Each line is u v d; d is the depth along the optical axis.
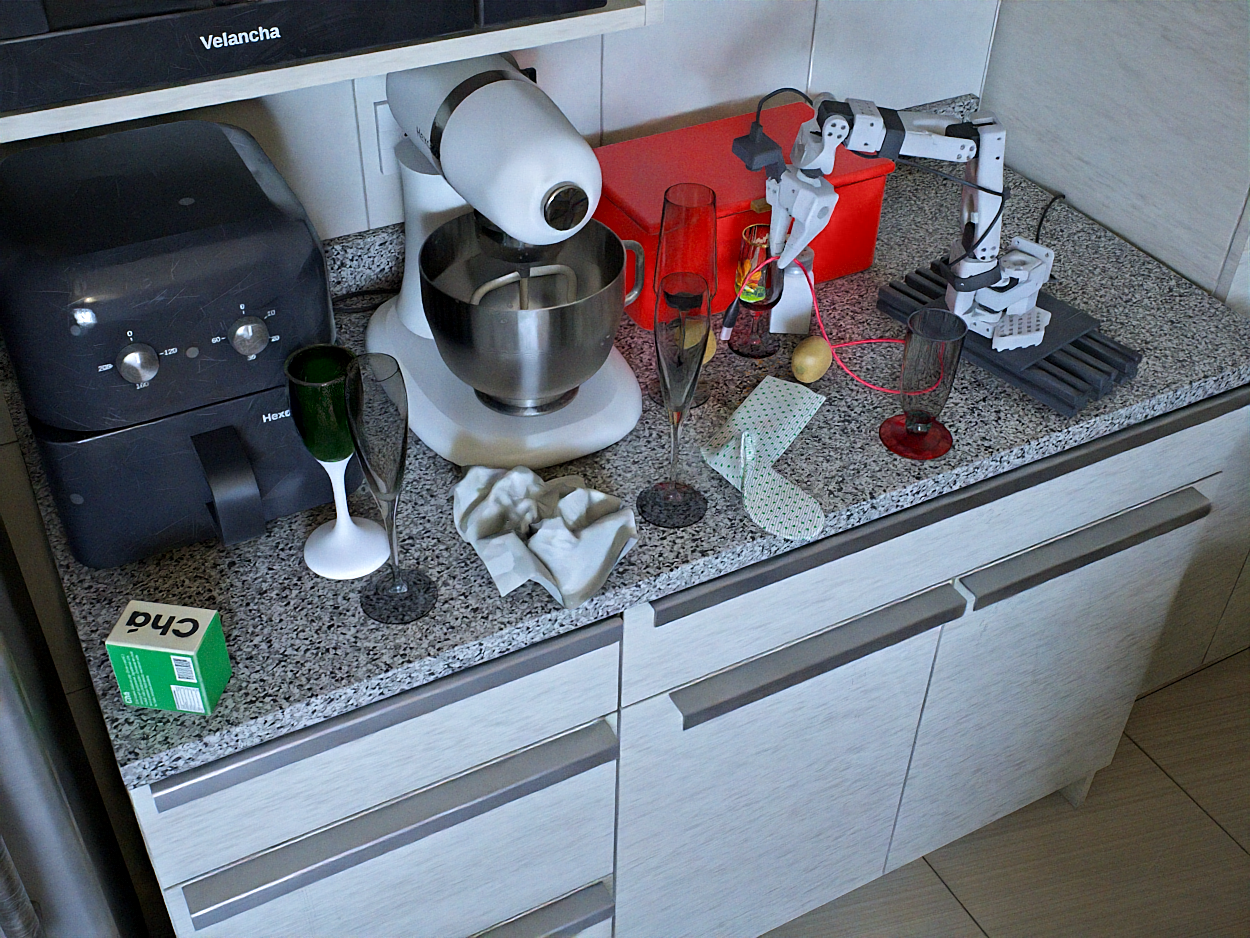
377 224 1.587
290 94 1.446
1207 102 1.599
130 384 1.104
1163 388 1.496
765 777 1.599
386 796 1.282
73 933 1.011
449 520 1.299
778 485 1.345
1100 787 2.192
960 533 1.498
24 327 1.062
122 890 1.493
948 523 1.475
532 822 1.422
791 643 1.463
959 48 1.864
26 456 1.358
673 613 1.276
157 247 1.082
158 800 1.092
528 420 1.364
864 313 1.600
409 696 1.173
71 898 0.989
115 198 1.135
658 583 1.254
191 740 1.087
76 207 1.121
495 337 1.256
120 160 1.188
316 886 1.310
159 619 1.085
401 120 1.335
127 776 1.073
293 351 1.162
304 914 1.326
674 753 1.476
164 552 1.255
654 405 1.449
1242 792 2.190
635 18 1.130
